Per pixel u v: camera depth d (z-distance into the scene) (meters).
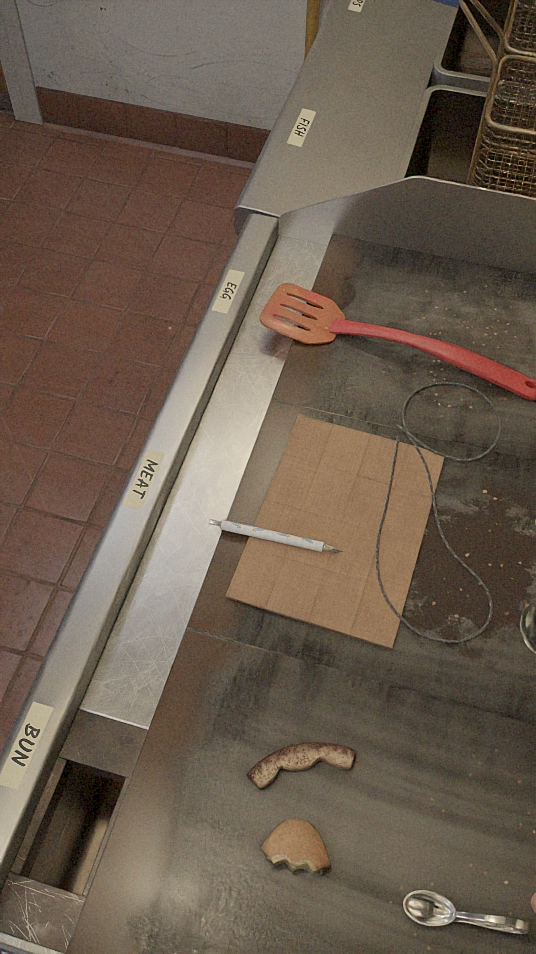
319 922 0.688
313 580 0.851
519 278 1.099
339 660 0.810
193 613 0.834
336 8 1.475
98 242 2.466
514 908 0.695
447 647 0.819
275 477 0.918
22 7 2.461
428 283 1.091
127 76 2.547
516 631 0.829
